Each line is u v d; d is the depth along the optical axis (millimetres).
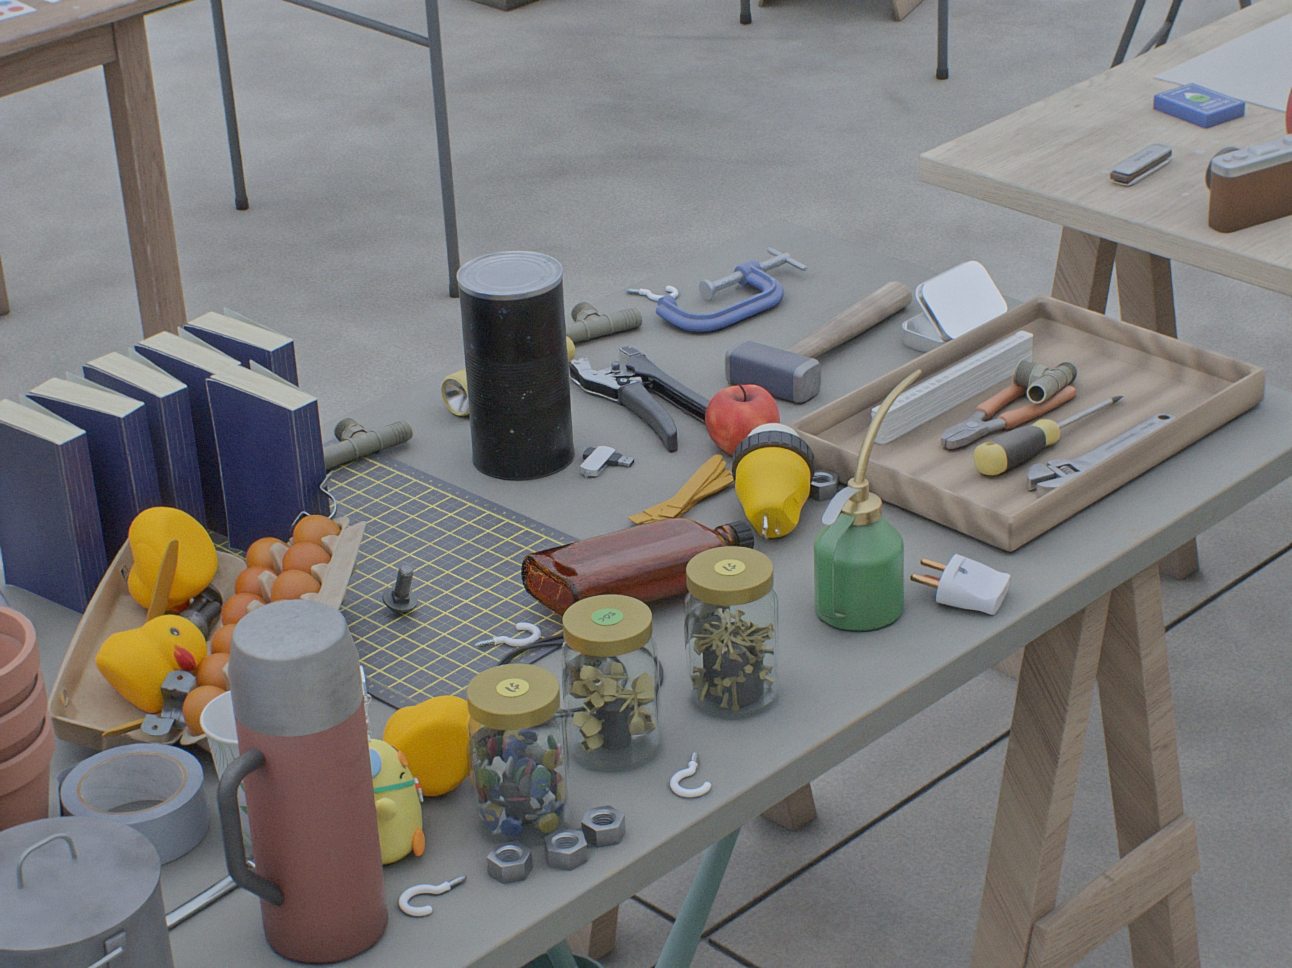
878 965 3156
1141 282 3579
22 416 2412
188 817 2119
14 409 2425
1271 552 3931
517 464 2630
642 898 3287
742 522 2479
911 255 4897
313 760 1911
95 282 4952
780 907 3258
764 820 3413
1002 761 3503
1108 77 3519
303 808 1929
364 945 2005
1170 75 3509
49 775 2108
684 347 2880
